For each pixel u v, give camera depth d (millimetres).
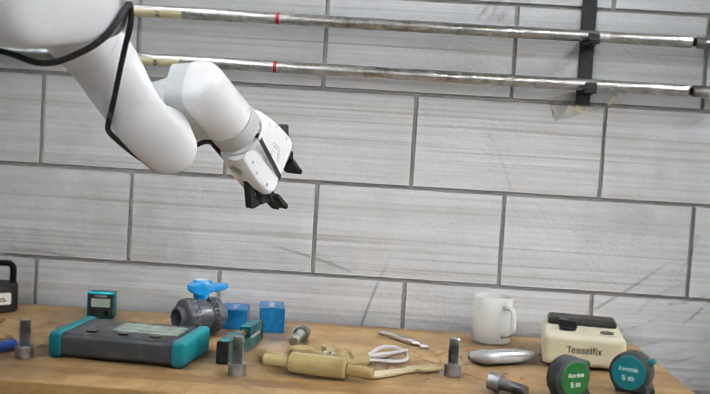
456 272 2104
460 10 2074
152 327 1741
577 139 2080
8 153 2123
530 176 2088
